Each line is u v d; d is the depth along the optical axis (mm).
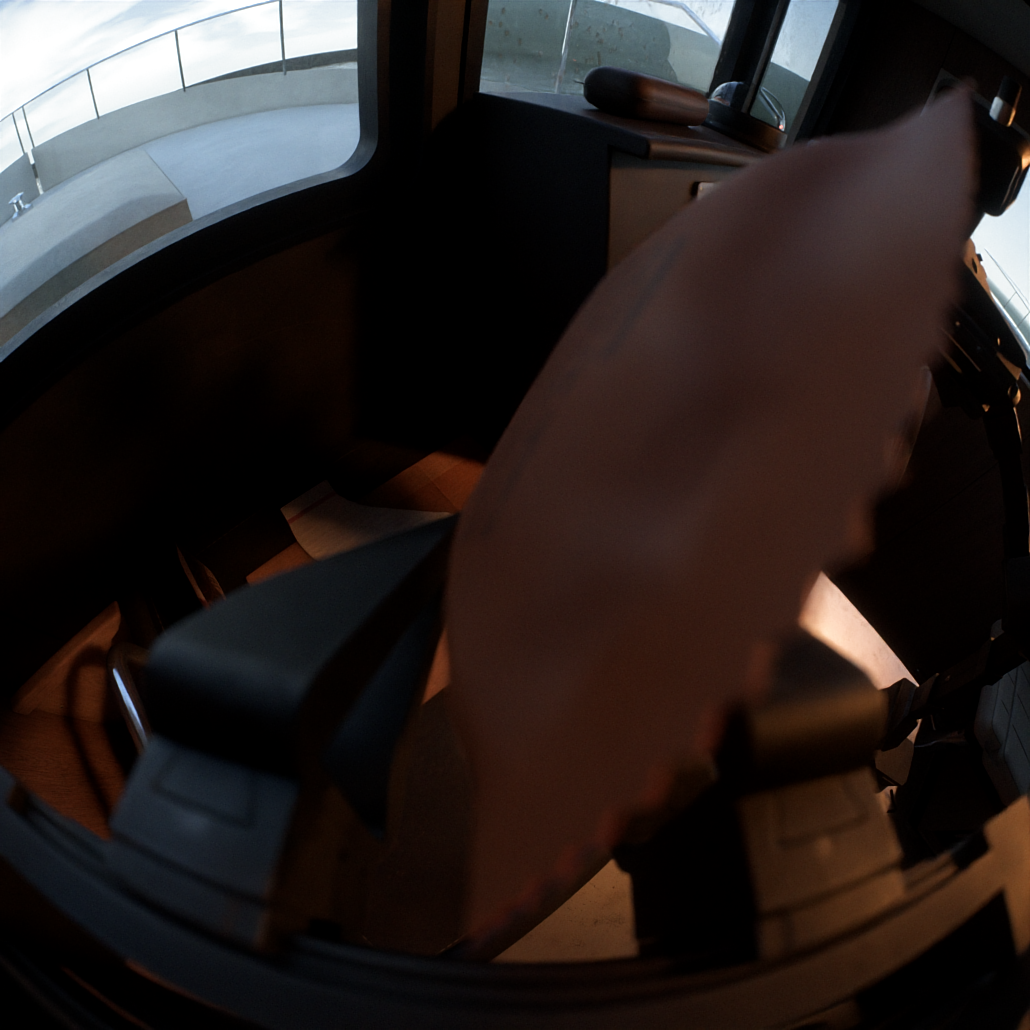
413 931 254
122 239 514
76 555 277
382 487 449
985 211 73
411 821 304
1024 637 179
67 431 210
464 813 313
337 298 329
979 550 882
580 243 277
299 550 405
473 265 382
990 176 57
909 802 1043
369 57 182
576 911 389
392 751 63
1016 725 559
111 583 332
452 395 527
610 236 258
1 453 165
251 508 424
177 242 203
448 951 246
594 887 406
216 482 374
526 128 233
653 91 199
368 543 73
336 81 1485
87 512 265
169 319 228
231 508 414
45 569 250
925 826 882
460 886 280
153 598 360
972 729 697
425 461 470
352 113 1370
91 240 469
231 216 219
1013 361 91
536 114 218
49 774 258
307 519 422
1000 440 164
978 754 624
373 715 68
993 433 167
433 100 225
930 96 306
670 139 198
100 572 312
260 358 317
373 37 165
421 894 273
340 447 473
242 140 1171
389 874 278
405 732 68
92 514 271
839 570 1474
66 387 190
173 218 571
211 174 905
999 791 531
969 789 800
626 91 201
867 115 497
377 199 288
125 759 428
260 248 241
